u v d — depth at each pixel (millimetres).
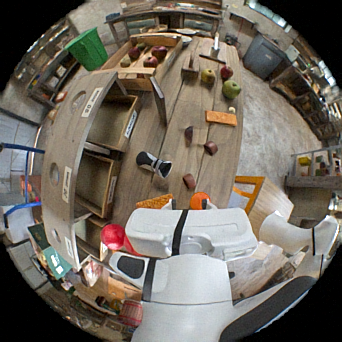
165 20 734
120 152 343
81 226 311
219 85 355
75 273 491
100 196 318
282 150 1130
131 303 553
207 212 166
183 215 159
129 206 333
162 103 216
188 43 349
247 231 113
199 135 343
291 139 1138
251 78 1209
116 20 466
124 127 286
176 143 342
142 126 347
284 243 196
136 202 333
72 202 195
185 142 342
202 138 342
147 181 336
